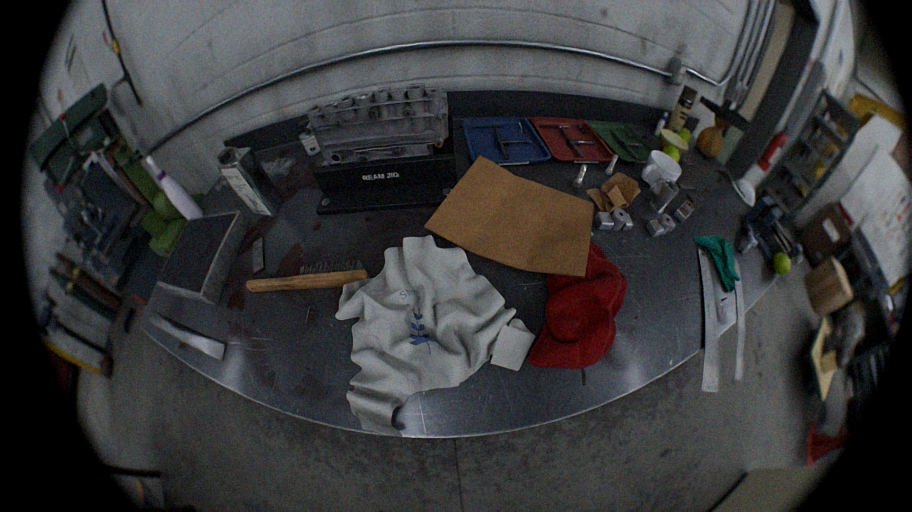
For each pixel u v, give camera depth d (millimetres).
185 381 477
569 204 434
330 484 421
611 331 245
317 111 342
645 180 469
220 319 242
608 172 505
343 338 268
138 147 346
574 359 209
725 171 568
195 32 251
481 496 467
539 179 495
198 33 259
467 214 413
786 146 790
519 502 431
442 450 636
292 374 216
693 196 454
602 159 520
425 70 576
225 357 198
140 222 256
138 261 443
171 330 178
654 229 369
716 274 298
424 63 560
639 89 629
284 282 292
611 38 502
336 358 246
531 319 294
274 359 224
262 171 376
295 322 273
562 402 210
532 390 226
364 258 362
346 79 554
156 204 315
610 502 334
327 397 205
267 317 269
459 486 508
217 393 547
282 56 445
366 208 426
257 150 639
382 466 550
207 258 276
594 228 401
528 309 305
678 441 451
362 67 538
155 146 418
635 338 254
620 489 373
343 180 434
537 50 549
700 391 601
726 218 401
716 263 309
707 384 163
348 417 191
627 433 586
